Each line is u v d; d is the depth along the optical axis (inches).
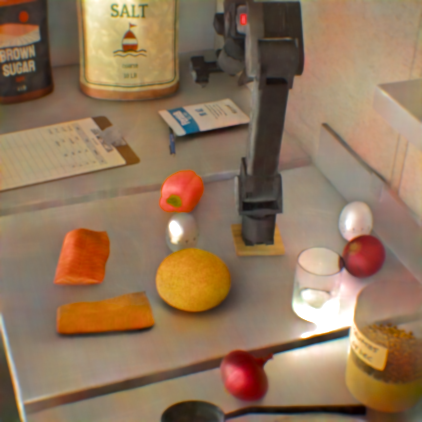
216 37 89.72
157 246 59.43
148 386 48.05
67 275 55.01
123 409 46.53
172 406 45.81
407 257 58.18
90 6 74.52
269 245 59.36
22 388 47.58
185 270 53.09
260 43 50.84
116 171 67.81
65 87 80.49
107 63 76.79
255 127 54.12
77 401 48.13
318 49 67.42
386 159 60.01
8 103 76.93
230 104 77.26
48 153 69.45
